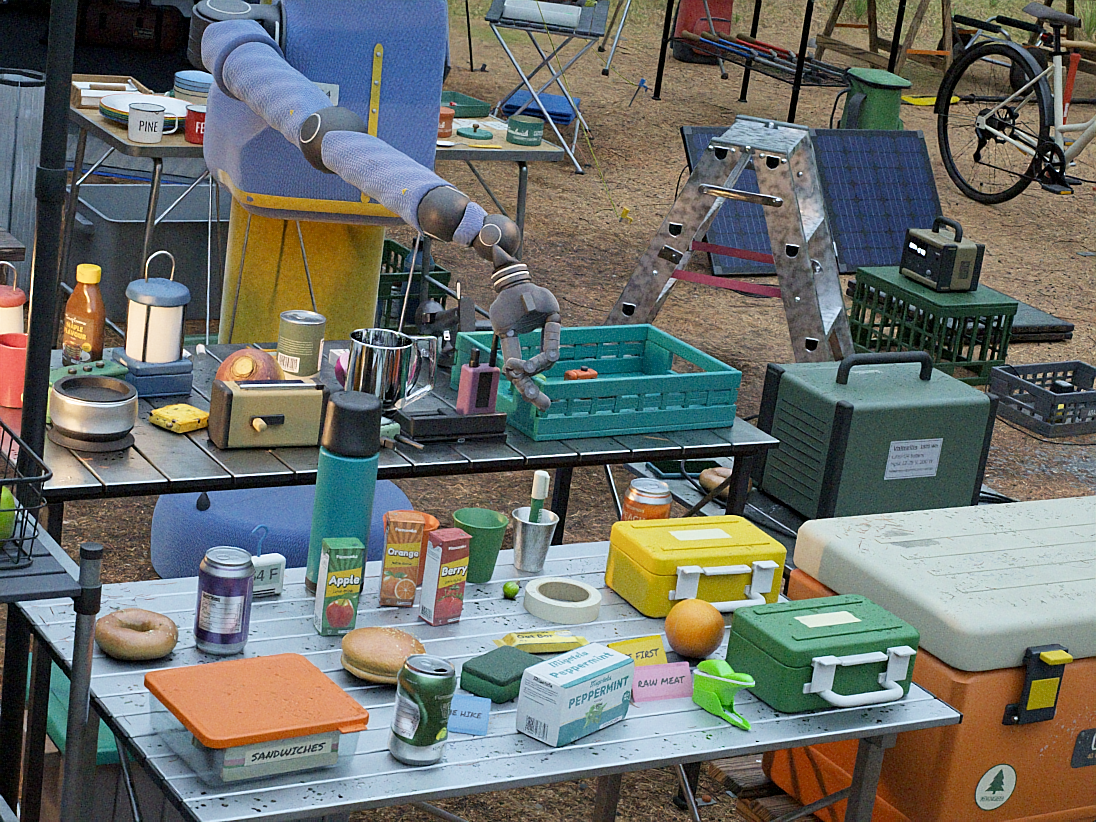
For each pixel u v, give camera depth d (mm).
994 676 3187
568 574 3297
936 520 3517
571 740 2787
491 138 6234
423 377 4141
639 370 4300
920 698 3047
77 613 2604
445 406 4002
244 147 4648
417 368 3919
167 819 3784
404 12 4664
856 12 14059
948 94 9961
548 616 3127
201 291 6737
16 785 3246
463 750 2734
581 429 3928
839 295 6670
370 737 2734
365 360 3836
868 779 3010
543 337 3811
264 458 3641
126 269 6595
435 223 3818
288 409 3676
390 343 3925
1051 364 7040
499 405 3974
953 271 7122
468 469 3797
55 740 3715
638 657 3011
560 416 3901
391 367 3841
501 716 2832
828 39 12564
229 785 2579
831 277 6662
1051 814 3335
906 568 3307
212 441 3684
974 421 4483
